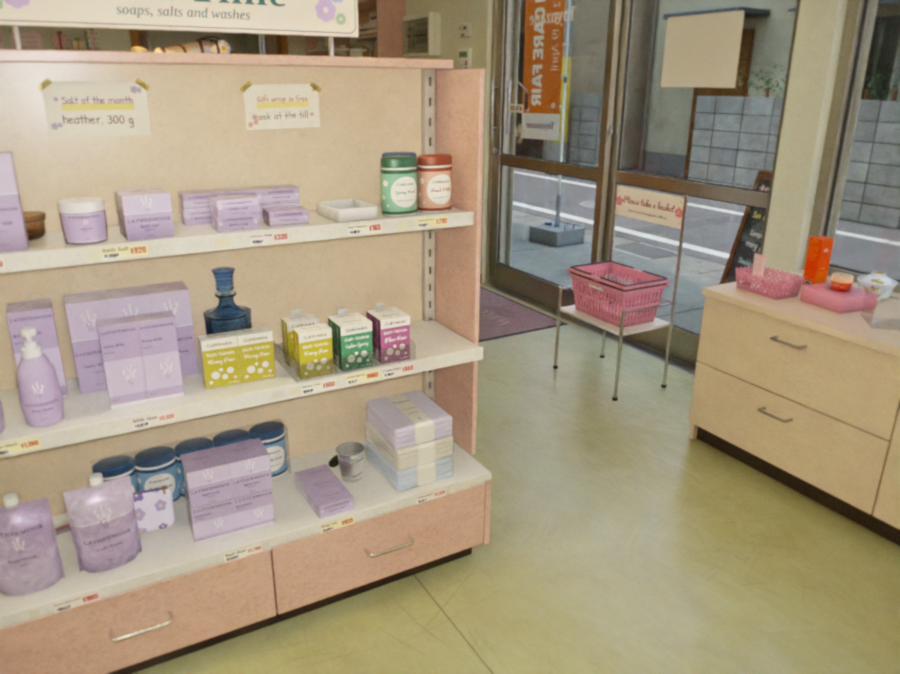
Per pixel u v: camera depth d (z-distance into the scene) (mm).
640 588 1854
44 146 1433
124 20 1440
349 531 1687
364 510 1696
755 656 1629
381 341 1664
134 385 1451
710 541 2050
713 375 2488
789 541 2050
